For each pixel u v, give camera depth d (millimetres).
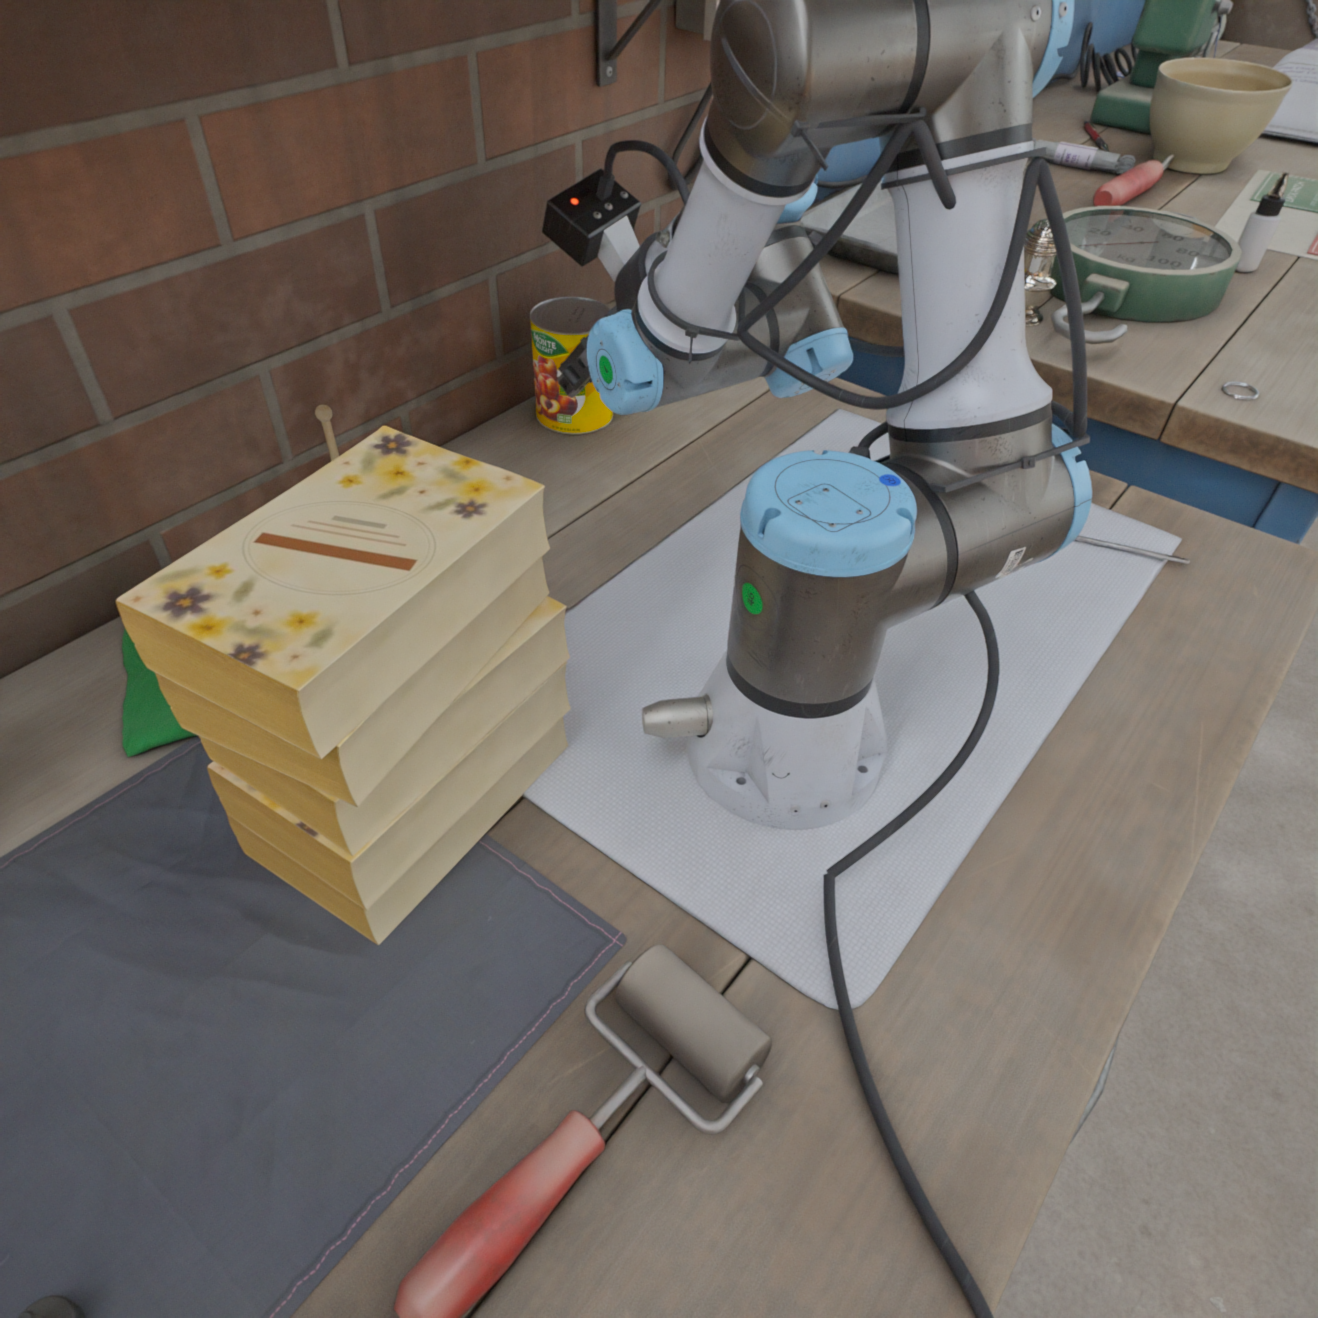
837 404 981
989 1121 476
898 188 502
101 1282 418
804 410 971
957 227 491
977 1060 497
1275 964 1432
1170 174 1330
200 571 443
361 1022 501
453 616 471
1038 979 530
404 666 449
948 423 522
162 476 702
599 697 672
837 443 923
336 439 810
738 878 569
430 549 459
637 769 626
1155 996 1389
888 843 590
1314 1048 1343
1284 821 1622
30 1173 448
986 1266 431
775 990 521
